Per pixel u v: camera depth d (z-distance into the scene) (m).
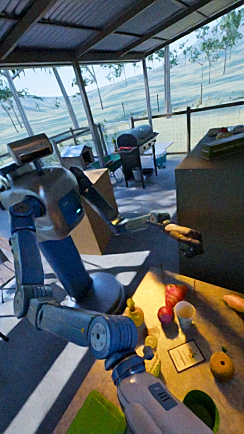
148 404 0.276
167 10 2.508
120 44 3.084
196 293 0.915
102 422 0.558
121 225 1.173
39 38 2.026
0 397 1.493
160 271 1.085
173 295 0.869
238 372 0.658
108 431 0.540
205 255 1.006
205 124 8.028
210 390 0.636
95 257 2.601
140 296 0.981
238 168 0.686
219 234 0.886
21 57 2.119
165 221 0.849
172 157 5.423
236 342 0.731
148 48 3.939
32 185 0.983
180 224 0.974
